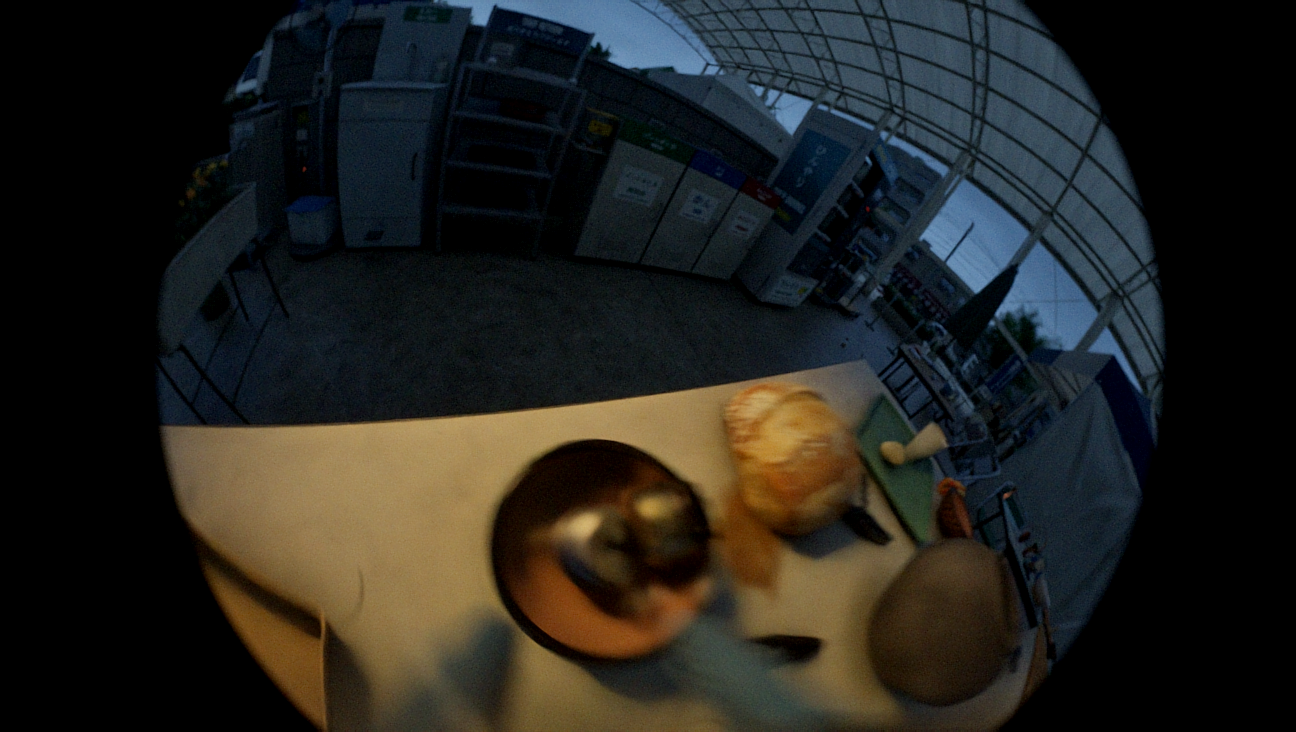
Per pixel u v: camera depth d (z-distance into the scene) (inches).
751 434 11.42
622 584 5.55
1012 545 22.97
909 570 7.65
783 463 9.78
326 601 2.62
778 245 90.16
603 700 4.35
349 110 20.27
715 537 6.59
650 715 4.30
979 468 43.59
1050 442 39.54
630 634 4.97
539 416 9.95
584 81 54.79
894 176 72.06
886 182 73.31
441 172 37.94
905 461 19.93
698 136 80.09
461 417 8.48
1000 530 49.60
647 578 6.64
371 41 20.25
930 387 50.96
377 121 25.09
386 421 6.92
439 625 4.13
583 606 5.47
